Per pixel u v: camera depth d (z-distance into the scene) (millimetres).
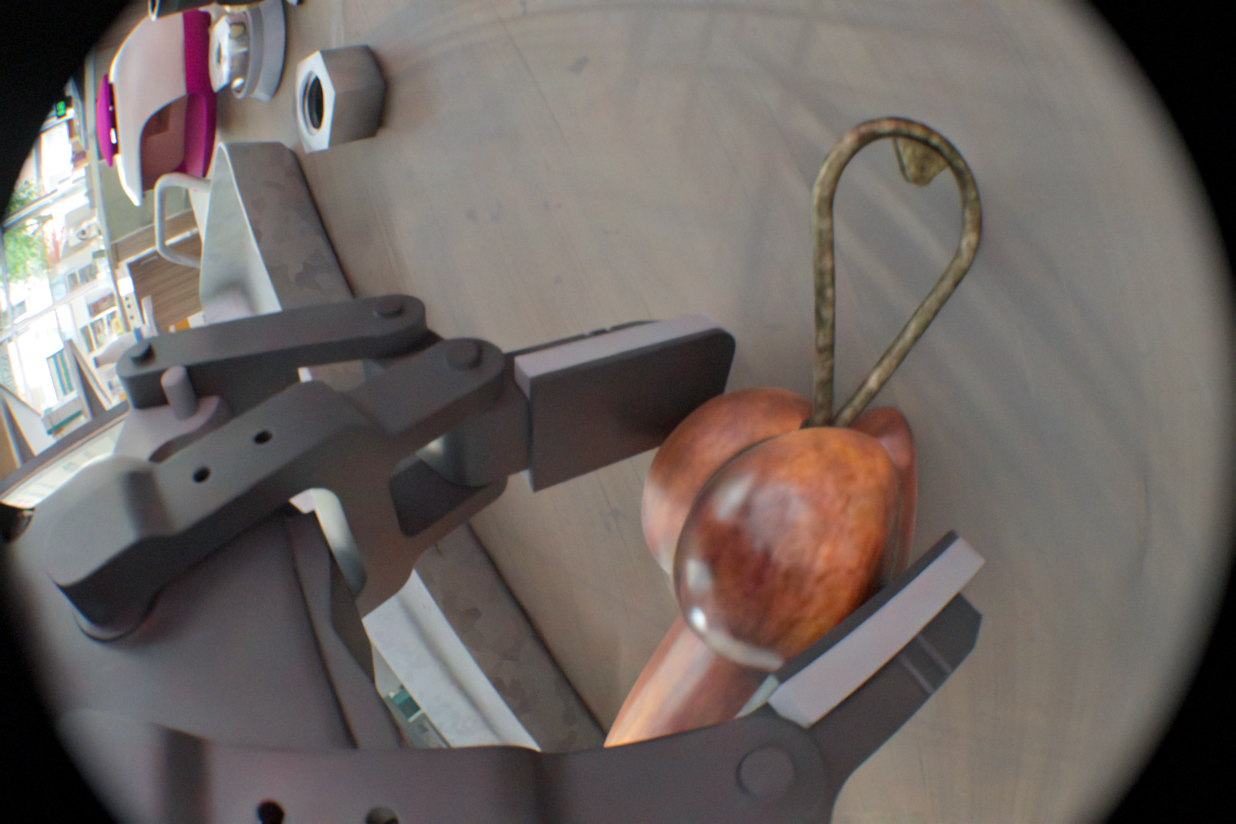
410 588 297
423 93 125
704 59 80
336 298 184
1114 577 67
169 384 69
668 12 79
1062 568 75
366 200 163
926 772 114
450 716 333
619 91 93
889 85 64
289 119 179
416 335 87
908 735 114
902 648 56
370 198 161
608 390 87
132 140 178
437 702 331
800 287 90
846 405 77
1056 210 56
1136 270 50
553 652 217
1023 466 75
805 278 89
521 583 205
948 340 76
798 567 61
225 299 289
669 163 95
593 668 201
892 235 76
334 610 52
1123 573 65
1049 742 85
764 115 79
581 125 102
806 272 88
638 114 93
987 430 77
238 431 57
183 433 72
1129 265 51
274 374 80
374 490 68
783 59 72
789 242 87
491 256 136
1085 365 62
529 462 90
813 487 63
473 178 128
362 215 169
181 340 78
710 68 81
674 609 151
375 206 161
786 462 65
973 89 56
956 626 58
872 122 59
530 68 102
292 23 152
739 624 66
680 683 92
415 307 89
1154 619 61
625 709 109
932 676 53
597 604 176
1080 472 68
